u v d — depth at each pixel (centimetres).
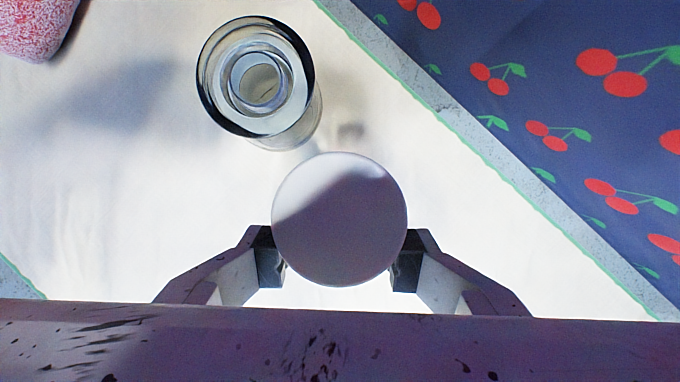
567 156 16.9
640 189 14.8
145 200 22.4
